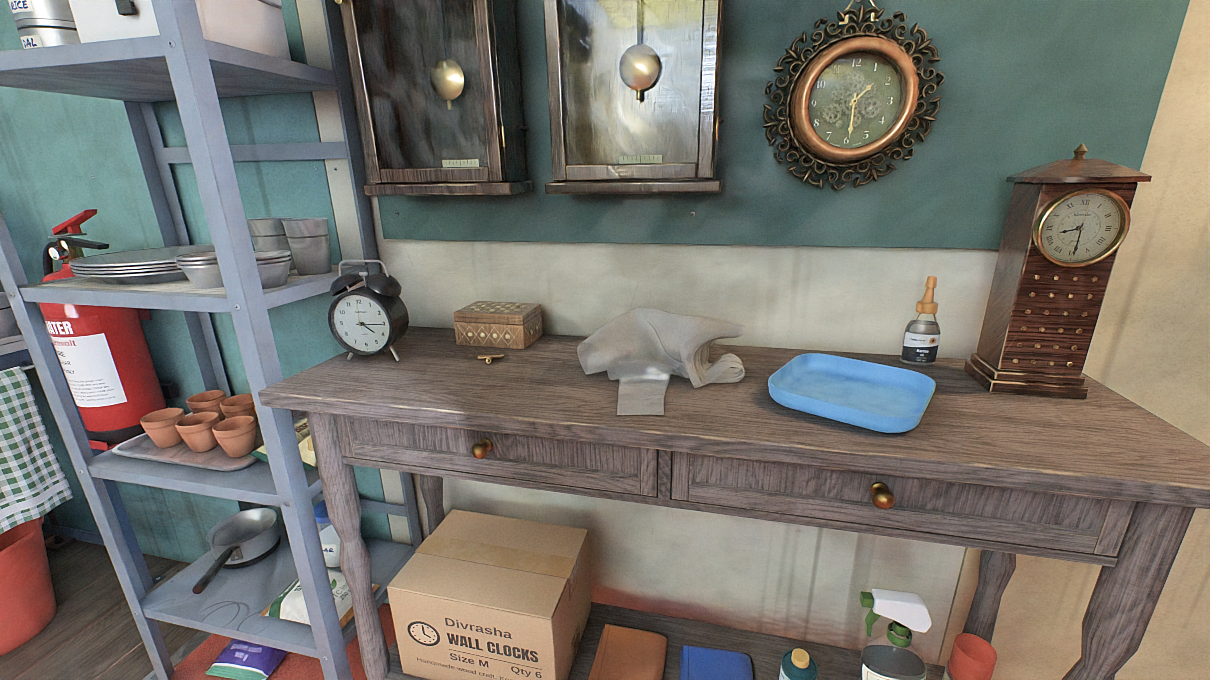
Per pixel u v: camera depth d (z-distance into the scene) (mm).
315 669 1164
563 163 759
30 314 886
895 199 764
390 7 833
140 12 708
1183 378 759
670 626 1023
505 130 788
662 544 1073
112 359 1107
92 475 961
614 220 873
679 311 909
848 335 853
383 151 854
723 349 861
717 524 1027
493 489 1135
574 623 941
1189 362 751
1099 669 594
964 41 687
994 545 583
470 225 939
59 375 930
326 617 933
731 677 908
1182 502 481
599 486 687
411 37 841
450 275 996
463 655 880
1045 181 593
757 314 878
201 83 661
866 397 666
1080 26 655
